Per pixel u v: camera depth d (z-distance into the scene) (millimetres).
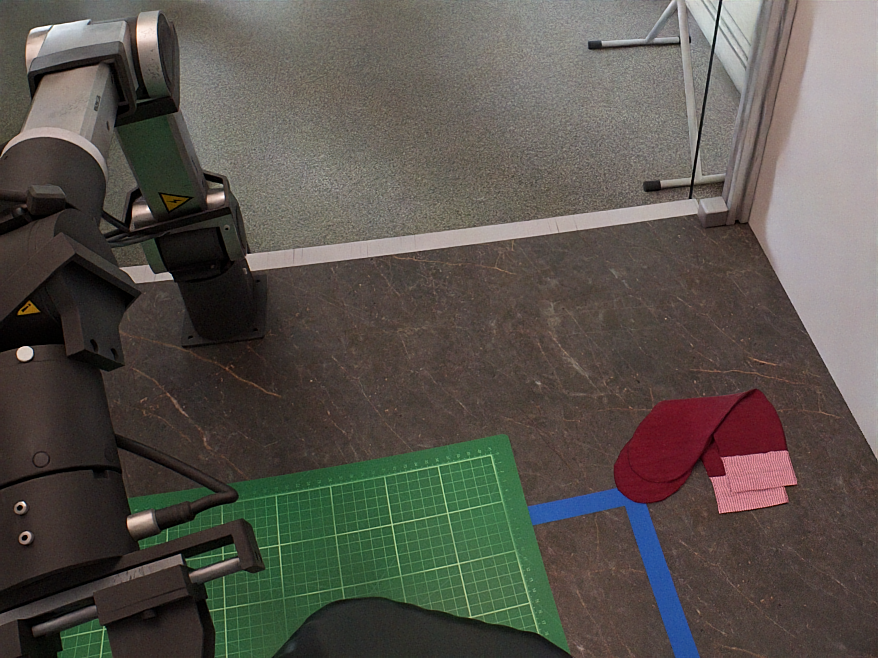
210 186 1998
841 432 810
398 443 722
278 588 584
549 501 703
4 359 267
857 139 774
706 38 2977
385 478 687
